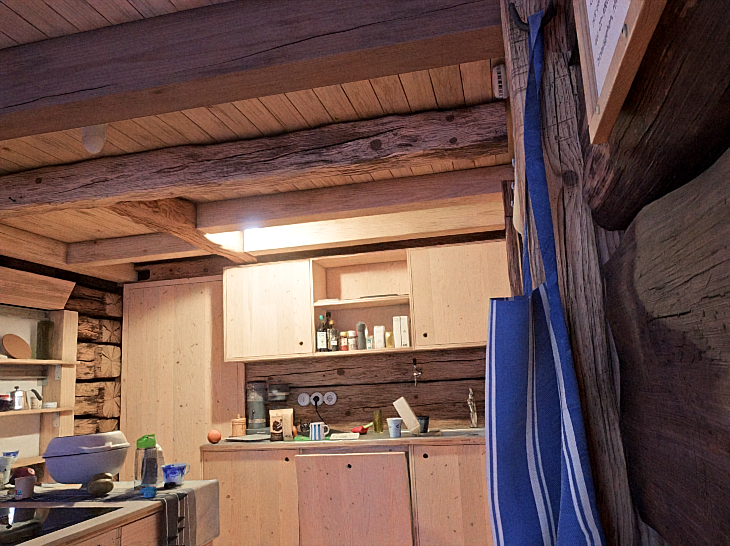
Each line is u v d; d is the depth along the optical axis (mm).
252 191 2907
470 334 3405
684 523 355
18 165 2433
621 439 531
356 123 2149
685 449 337
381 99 2027
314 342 3613
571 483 464
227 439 3518
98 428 3958
